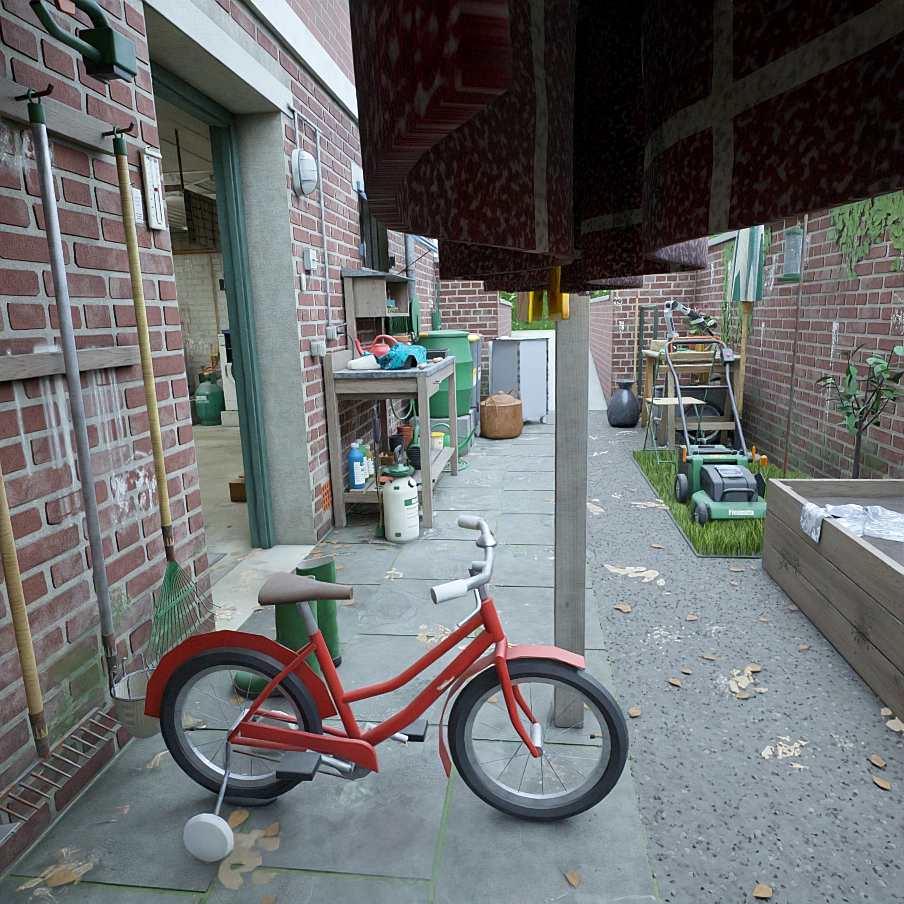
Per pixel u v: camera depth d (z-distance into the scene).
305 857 1.361
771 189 0.139
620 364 7.026
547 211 0.163
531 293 1.202
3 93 1.302
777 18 0.132
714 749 1.656
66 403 1.516
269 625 2.402
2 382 1.337
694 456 3.648
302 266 3.058
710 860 1.324
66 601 1.515
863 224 3.296
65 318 1.416
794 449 4.184
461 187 0.131
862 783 1.527
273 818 1.470
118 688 1.610
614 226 0.326
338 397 3.612
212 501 4.085
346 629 2.353
